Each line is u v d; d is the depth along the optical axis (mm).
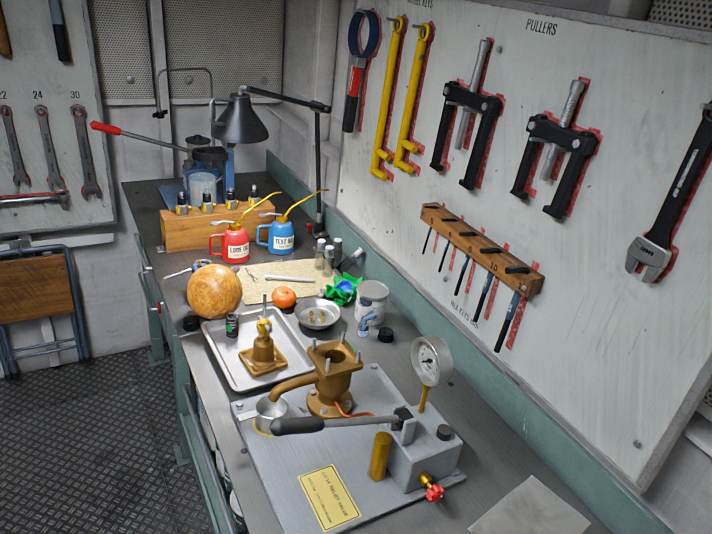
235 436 1073
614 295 869
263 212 1674
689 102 722
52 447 2060
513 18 964
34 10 1675
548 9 892
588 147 842
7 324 2238
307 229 1852
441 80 1167
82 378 2384
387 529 934
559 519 985
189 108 2138
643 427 862
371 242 1558
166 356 2550
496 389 1196
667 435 824
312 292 1546
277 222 1696
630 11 814
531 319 1041
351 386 1215
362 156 1531
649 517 901
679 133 739
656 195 781
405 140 1287
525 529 960
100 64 1893
